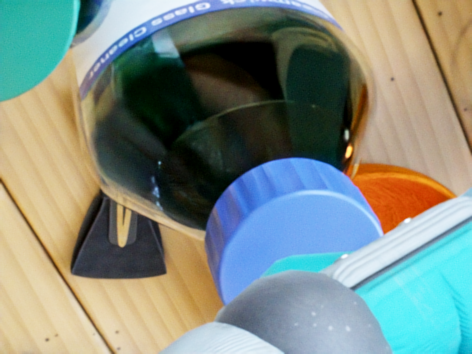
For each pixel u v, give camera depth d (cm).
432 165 54.6
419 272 12.4
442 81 52.7
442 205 13.2
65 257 52.7
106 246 51.8
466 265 12.6
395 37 51.1
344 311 11.7
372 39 50.9
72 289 53.7
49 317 54.0
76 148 50.4
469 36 51.8
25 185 50.7
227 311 12.1
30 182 50.6
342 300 11.8
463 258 12.6
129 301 54.5
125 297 54.4
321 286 11.9
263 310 11.7
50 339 54.6
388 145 53.6
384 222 54.4
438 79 52.4
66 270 53.0
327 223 25.2
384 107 52.6
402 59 51.7
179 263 54.1
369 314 11.9
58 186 51.0
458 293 12.4
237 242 25.0
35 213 51.4
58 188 51.1
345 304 11.8
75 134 50.1
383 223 54.4
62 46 22.2
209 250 26.2
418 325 12.1
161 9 34.5
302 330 11.5
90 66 34.6
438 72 52.4
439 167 54.7
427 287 12.3
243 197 25.5
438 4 50.8
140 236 51.9
